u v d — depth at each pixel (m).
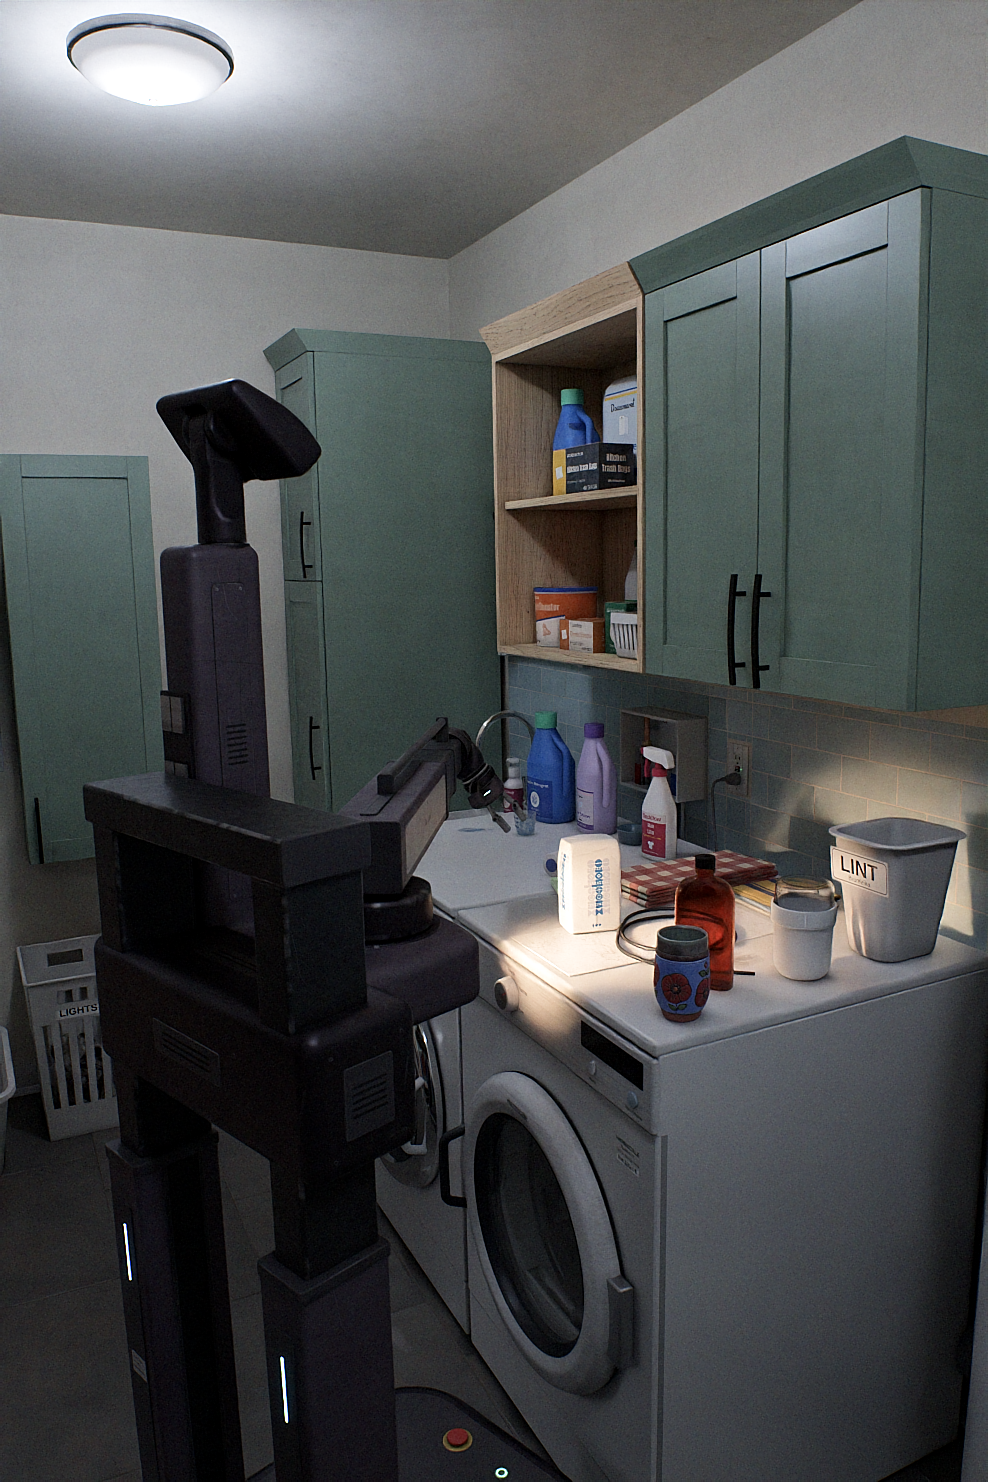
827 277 1.702
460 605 3.465
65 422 3.249
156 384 3.350
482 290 3.501
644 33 2.109
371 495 3.286
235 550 1.354
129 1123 1.362
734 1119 1.600
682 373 2.064
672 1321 1.601
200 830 1.132
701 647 2.088
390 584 3.351
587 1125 1.719
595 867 1.942
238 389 1.271
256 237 3.406
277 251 3.457
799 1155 1.671
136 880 1.311
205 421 1.320
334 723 3.331
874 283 1.616
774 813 2.429
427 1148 2.291
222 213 3.161
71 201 3.008
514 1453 1.669
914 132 1.908
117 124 2.489
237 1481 1.493
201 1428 1.440
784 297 1.783
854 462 1.689
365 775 3.398
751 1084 1.605
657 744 2.813
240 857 1.083
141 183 2.887
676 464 2.108
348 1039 1.083
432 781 1.571
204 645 1.331
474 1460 1.657
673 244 1.986
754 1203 1.642
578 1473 1.860
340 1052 1.076
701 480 2.041
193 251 3.344
